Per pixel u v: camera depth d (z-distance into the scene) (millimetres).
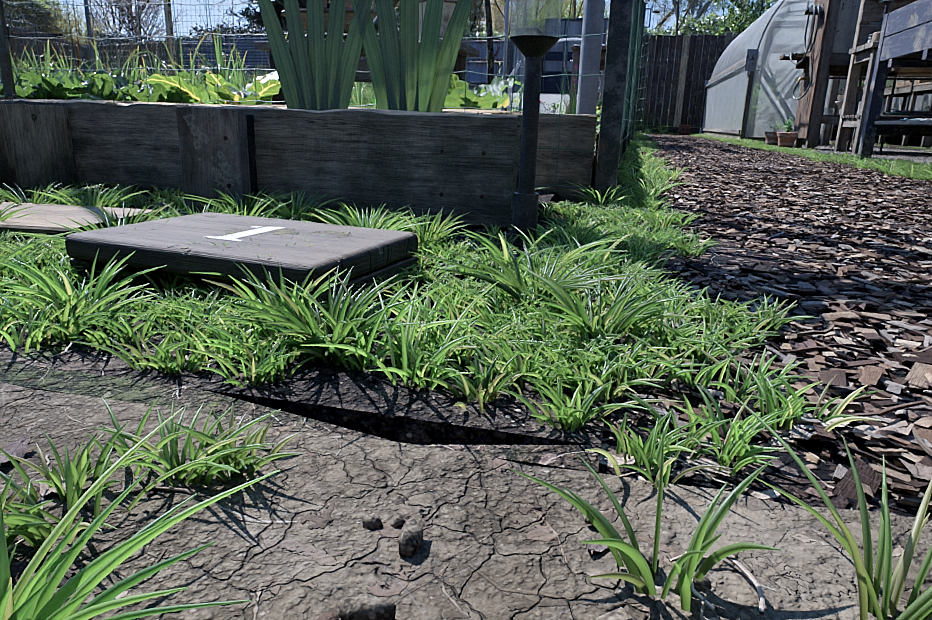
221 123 1104
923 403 425
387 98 1177
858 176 2546
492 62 9136
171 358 452
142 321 558
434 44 1136
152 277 668
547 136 1419
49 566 201
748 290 748
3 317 516
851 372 493
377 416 398
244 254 575
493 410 406
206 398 412
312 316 476
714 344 514
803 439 399
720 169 2750
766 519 304
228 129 1103
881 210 1491
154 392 419
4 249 726
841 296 691
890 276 817
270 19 1189
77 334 499
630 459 364
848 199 1681
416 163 1091
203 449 351
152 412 391
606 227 992
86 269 651
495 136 1047
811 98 5589
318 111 1117
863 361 502
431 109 1171
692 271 791
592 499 315
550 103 12936
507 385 415
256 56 16982
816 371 505
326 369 463
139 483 318
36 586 199
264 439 350
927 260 965
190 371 454
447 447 360
